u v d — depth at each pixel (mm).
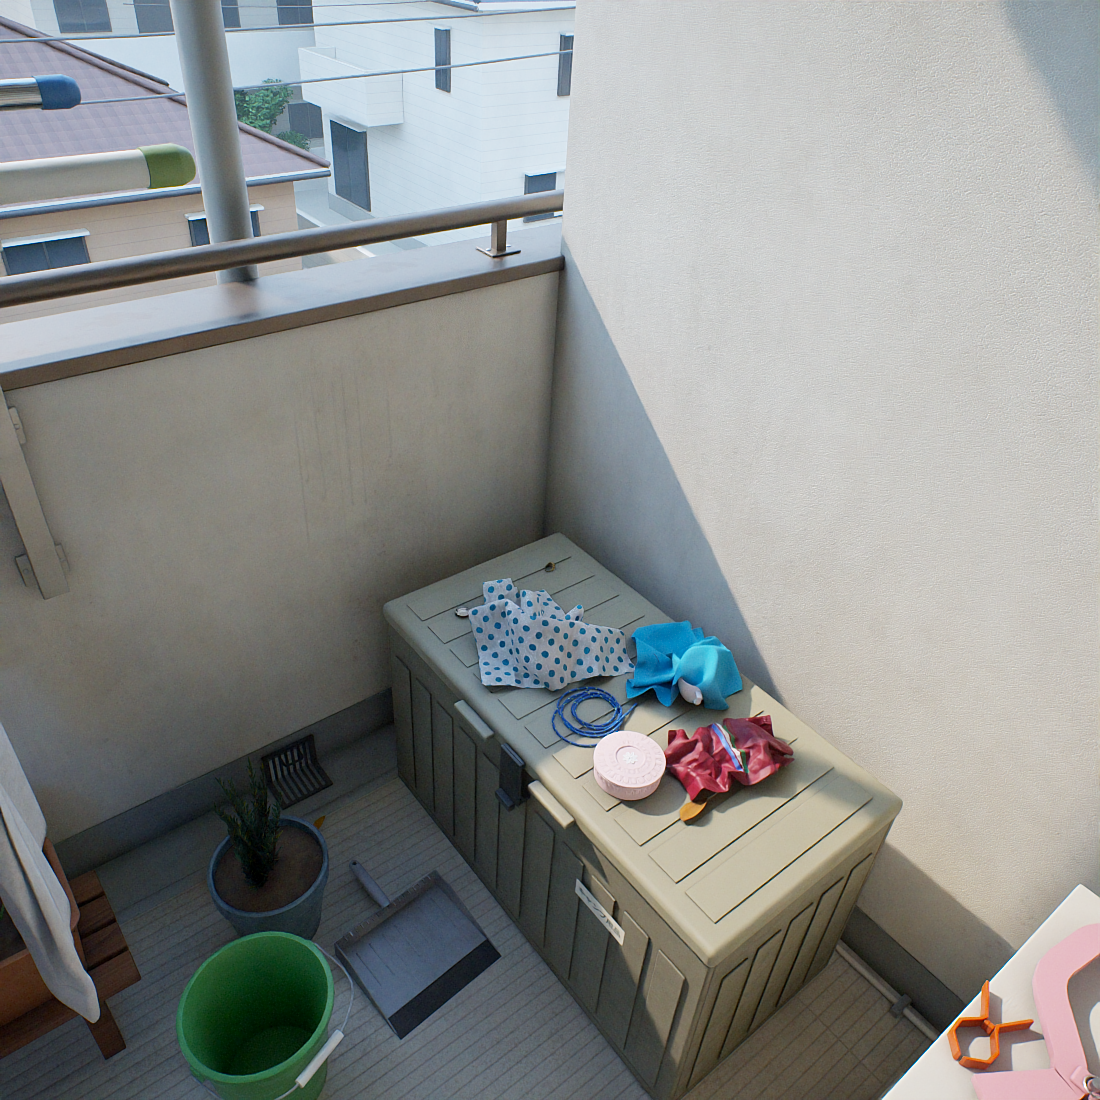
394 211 22993
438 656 1729
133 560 1632
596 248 1795
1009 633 1356
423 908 1913
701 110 1481
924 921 1703
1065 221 1106
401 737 2041
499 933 1881
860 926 1849
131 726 1818
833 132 1309
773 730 1622
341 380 1713
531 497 2225
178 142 16044
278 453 1708
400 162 21992
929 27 1155
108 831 1917
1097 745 1305
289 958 1594
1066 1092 1020
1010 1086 1024
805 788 1524
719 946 1288
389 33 20514
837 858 1425
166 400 1519
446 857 2019
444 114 19935
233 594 1810
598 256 1798
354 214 24646
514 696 1652
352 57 22066
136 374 1465
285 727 2096
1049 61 1062
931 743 1546
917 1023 1766
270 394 1635
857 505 1500
